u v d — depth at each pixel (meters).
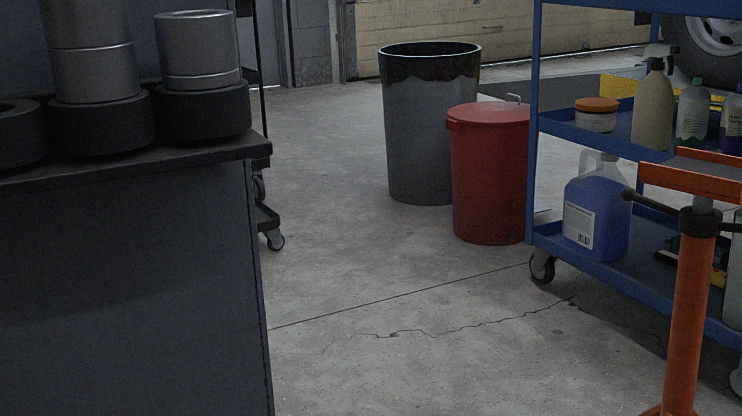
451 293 2.175
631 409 1.623
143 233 0.726
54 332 0.716
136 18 0.664
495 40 5.781
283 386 1.756
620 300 2.096
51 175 0.569
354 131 4.018
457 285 2.223
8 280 0.683
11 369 0.708
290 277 2.319
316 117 4.363
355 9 5.192
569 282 2.214
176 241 0.743
